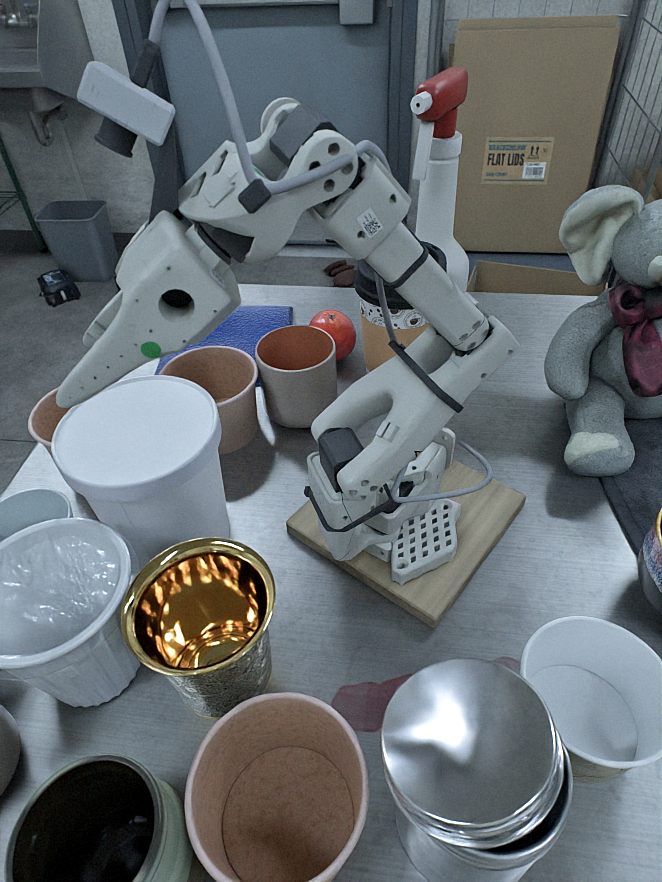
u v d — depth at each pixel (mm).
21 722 412
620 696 401
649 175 1770
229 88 221
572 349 566
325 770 374
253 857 343
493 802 261
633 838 349
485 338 348
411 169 2452
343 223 260
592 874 338
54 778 294
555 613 455
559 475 555
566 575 478
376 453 365
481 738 285
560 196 2244
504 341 348
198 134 2571
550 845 270
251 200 234
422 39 2135
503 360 358
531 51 2006
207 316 252
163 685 427
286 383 566
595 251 567
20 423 2012
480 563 482
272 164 276
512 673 309
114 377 267
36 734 406
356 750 324
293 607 467
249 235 251
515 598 465
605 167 2345
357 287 552
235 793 367
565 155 2165
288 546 510
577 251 599
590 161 2164
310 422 603
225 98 221
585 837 351
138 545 447
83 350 2310
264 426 621
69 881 329
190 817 303
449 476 539
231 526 528
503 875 285
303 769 375
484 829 256
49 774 387
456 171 585
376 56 2278
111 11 2208
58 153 2611
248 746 368
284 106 266
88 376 268
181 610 404
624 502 524
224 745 347
